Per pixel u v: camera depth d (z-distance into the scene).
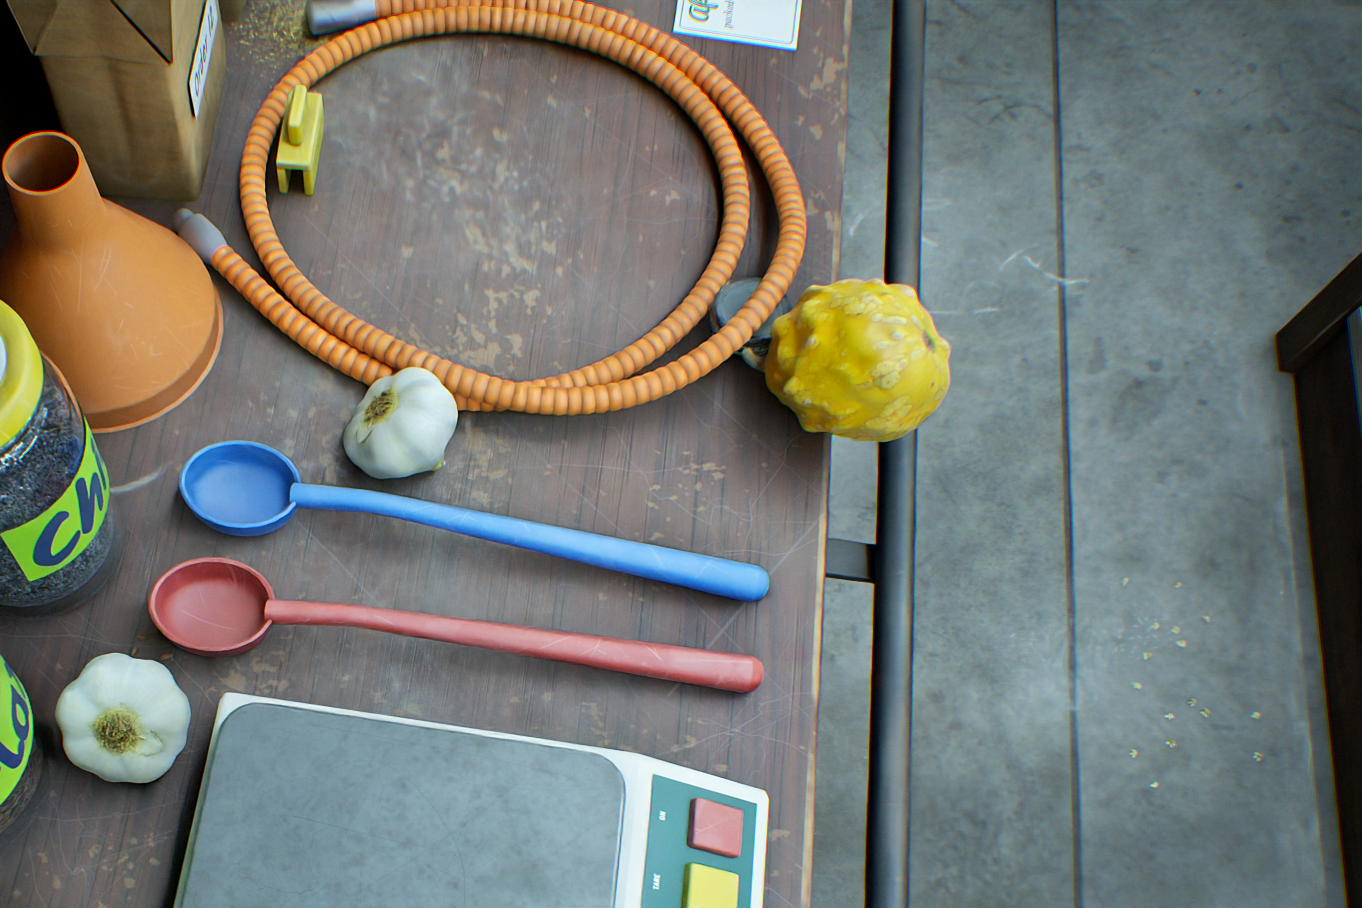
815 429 0.514
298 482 0.510
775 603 0.511
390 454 0.497
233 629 0.505
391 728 0.443
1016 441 1.580
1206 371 1.617
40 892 0.470
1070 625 1.497
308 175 0.571
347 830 0.430
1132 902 1.378
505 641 0.484
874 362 0.475
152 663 0.463
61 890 0.470
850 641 1.485
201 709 0.495
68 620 0.508
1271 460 1.571
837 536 1.534
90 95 0.527
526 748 0.440
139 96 0.525
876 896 0.480
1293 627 1.492
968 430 1.586
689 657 0.486
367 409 0.511
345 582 0.514
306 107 0.569
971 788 1.423
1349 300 1.496
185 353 0.532
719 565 0.500
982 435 1.583
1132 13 1.831
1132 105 1.770
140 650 0.504
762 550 0.520
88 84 0.522
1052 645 1.484
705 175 0.588
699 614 0.510
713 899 0.440
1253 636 1.488
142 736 0.460
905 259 0.581
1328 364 1.546
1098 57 1.801
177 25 0.506
